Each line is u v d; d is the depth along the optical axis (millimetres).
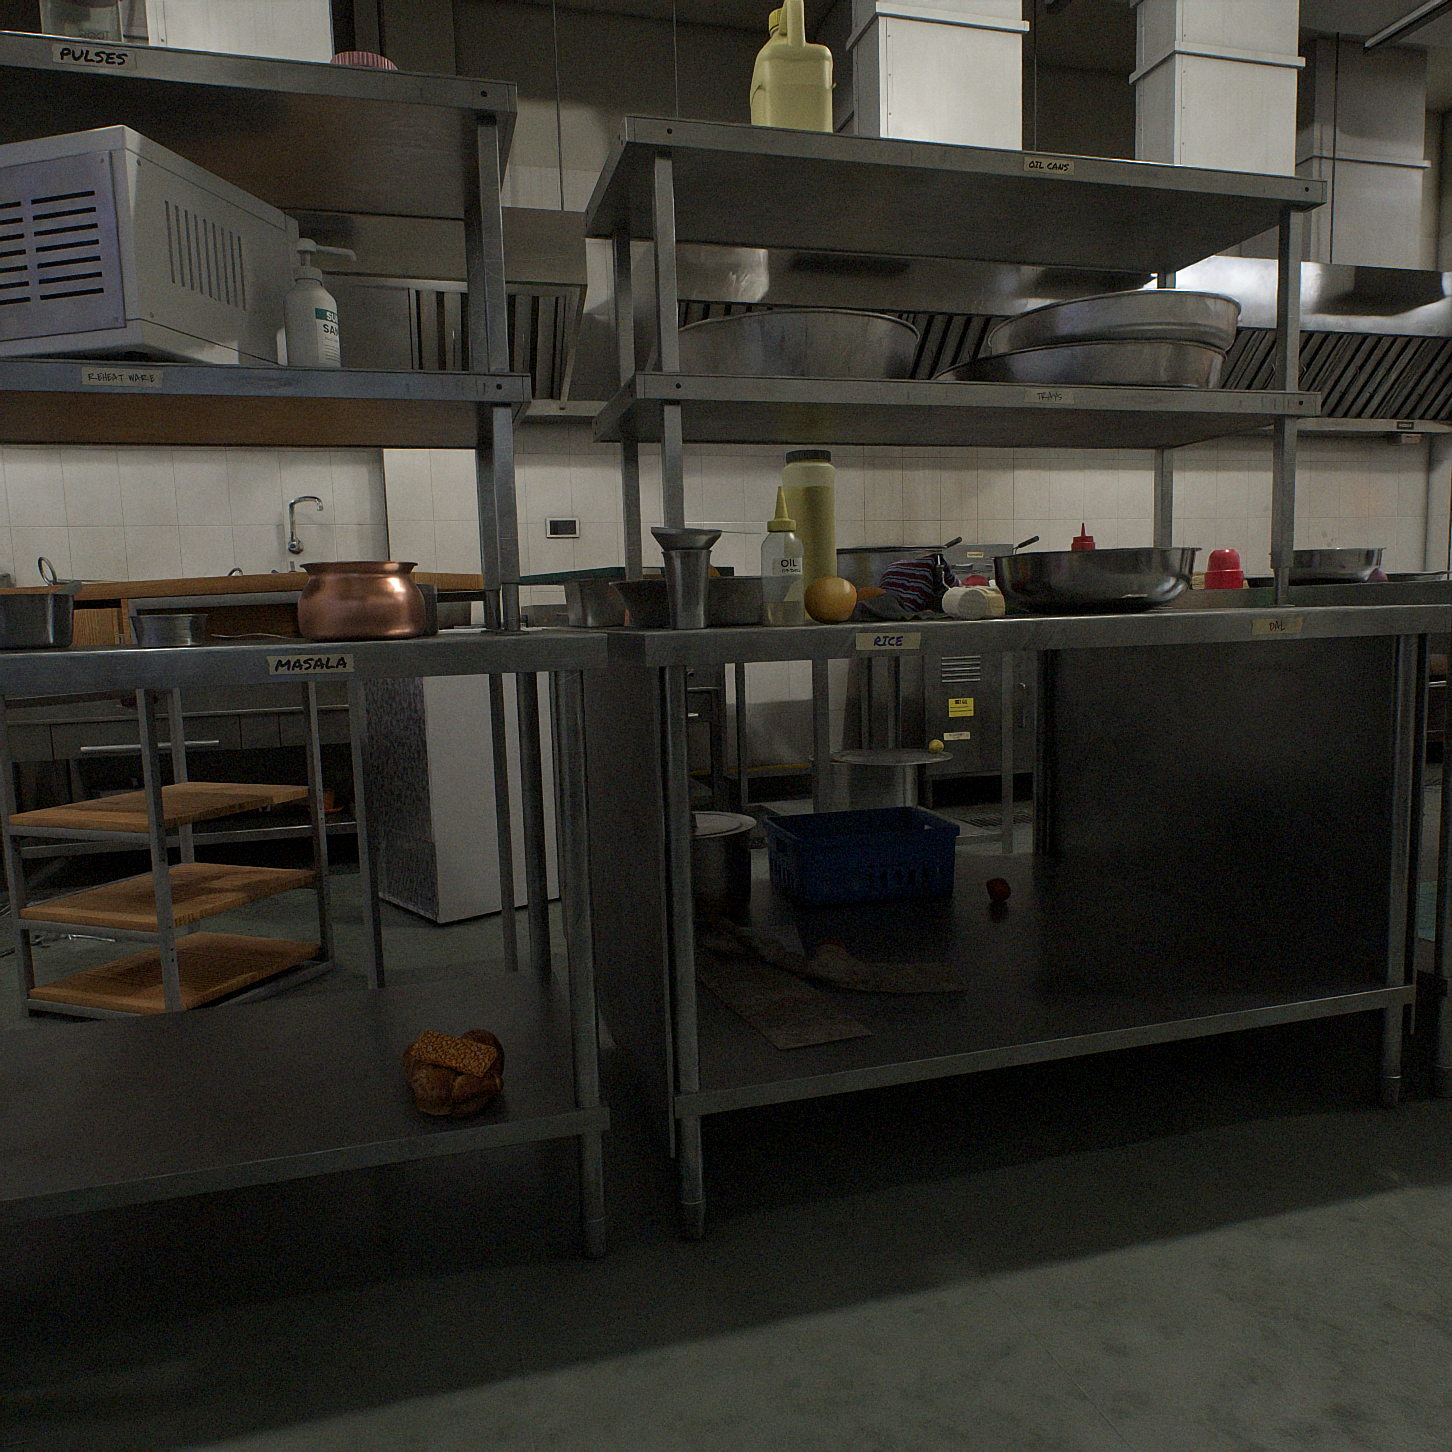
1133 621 1613
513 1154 1818
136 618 1334
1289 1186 1647
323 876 2789
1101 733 2673
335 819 4036
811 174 1725
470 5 4548
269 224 1578
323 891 2791
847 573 2498
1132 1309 1372
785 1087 1556
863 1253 1509
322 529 4594
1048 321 1835
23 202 1358
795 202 1841
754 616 1803
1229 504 5802
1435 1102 1904
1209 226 2022
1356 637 1932
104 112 1448
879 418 1868
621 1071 2137
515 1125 1454
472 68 4574
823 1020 1771
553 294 4255
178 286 1404
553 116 4681
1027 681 4713
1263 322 4667
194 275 1432
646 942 1598
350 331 4196
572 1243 1554
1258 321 4659
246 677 1290
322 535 4597
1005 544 5331
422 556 4571
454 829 3173
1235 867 2256
